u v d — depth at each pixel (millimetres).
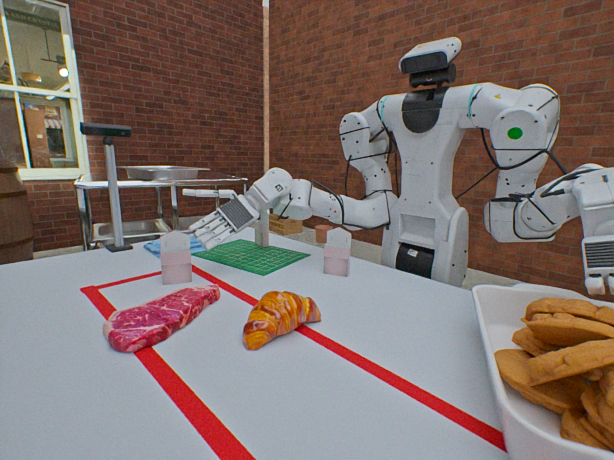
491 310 580
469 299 708
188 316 574
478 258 3009
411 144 892
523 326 564
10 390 414
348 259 810
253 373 452
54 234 3326
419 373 462
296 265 894
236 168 4665
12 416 375
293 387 427
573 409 361
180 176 1557
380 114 938
